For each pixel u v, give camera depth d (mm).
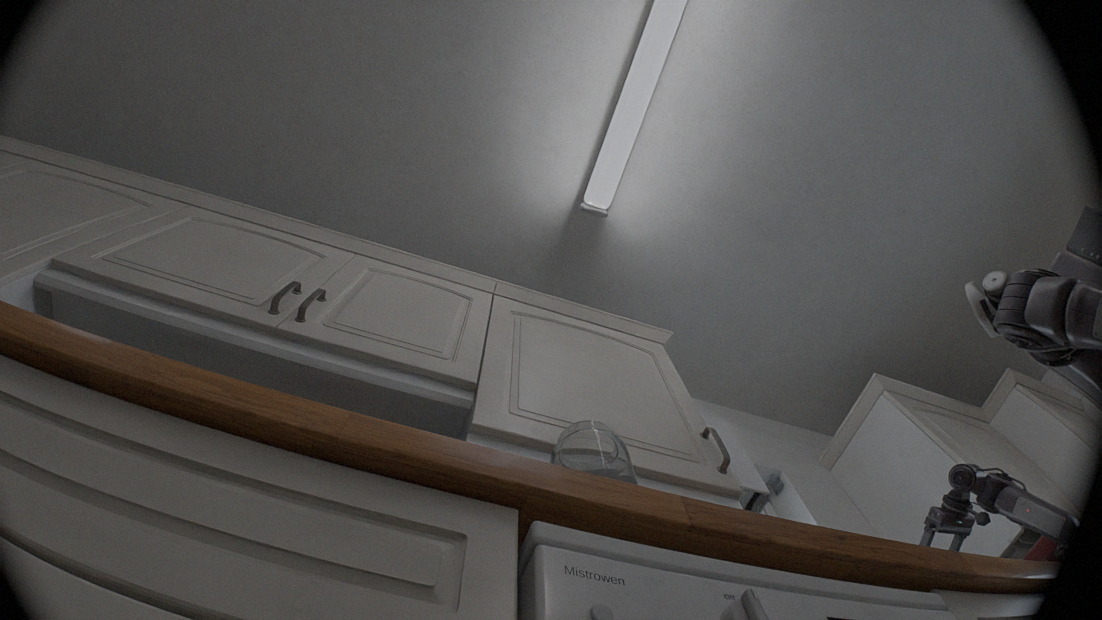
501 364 1230
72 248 1064
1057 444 1547
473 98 1705
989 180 1799
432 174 1803
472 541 375
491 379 1151
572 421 1099
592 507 429
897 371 2134
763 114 1723
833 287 1978
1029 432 1683
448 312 1405
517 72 1673
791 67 1660
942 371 2138
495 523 398
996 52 1606
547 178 1811
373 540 347
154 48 1611
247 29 1601
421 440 430
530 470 439
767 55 1646
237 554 306
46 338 377
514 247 1910
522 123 1737
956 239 1896
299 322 1111
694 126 1742
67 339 386
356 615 293
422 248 1910
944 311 2021
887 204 1844
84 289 984
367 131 1743
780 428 2170
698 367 2116
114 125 1709
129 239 1191
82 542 265
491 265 1937
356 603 300
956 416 1799
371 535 350
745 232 1890
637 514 432
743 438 1979
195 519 312
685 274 1955
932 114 1709
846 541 481
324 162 1783
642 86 1602
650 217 1868
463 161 1786
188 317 1027
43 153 1460
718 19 1604
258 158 1773
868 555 469
